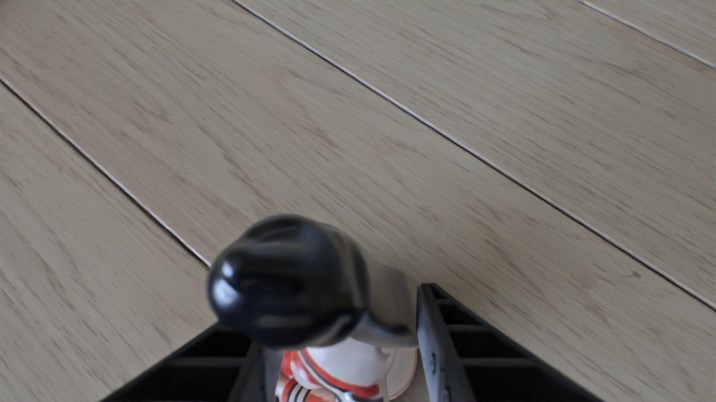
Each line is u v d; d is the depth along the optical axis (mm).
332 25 291
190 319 218
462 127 257
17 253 235
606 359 205
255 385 87
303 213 239
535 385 88
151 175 251
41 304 224
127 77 280
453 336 100
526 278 221
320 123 261
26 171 255
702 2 289
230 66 281
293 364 134
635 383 200
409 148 253
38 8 307
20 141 263
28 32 298
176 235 237
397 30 288
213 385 88
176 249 233
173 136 261
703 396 197
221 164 253
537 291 218
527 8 292
